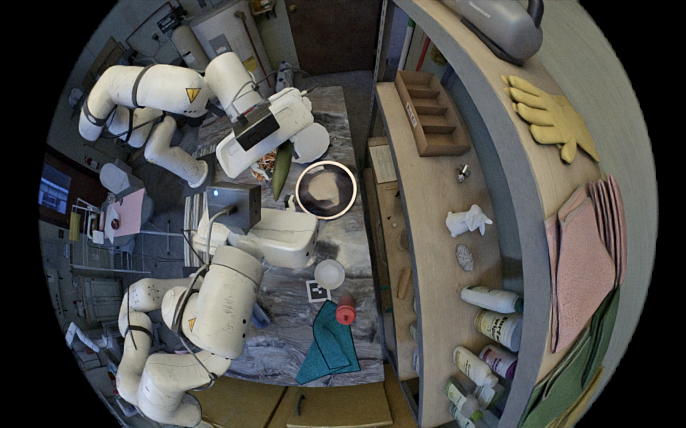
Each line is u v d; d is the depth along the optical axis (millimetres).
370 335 576
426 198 556
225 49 945
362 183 1568
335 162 687
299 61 1600
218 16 641
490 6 102
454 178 570
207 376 172
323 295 608
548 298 99
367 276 622
